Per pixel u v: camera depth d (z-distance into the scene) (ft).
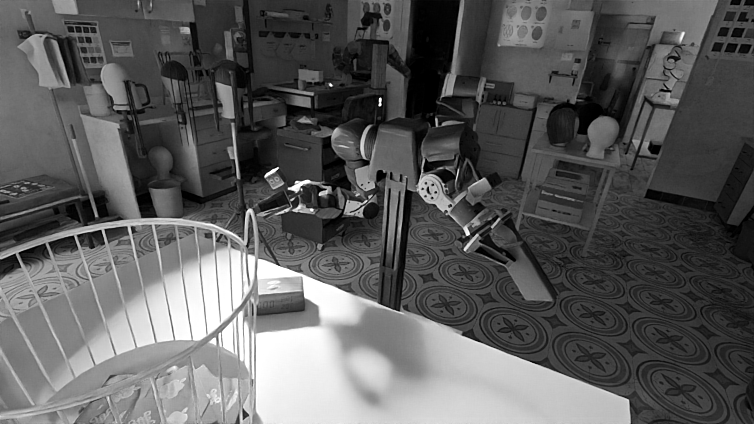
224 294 3.345
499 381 2.686
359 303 3.356
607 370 6.304
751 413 5.715
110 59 9.090
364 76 15.987
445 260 9.088
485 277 8.549
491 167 14.936
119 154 8.669
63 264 7.947
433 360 2.821
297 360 2.737
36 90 8.026
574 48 12.970
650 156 16.511
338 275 8.248
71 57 7.853
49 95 8.242
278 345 2.854
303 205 3.483
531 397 2.581
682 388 6.064
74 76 7.728
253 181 12.573
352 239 9.710
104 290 3.287
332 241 9.550
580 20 12.611
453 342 3.001
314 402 2.439
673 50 15.283
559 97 14.001
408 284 8.118
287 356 2.764
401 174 3.264
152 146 10.545
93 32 8.644
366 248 9.350
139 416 2.118
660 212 12.723
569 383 2.710
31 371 2.504
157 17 8.939
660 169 13.339
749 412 5.729
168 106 10.190
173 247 3.976
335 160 8.295
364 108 10.193
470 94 2.495
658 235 11.106
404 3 15.376
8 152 7.887
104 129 8.588
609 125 8.391
